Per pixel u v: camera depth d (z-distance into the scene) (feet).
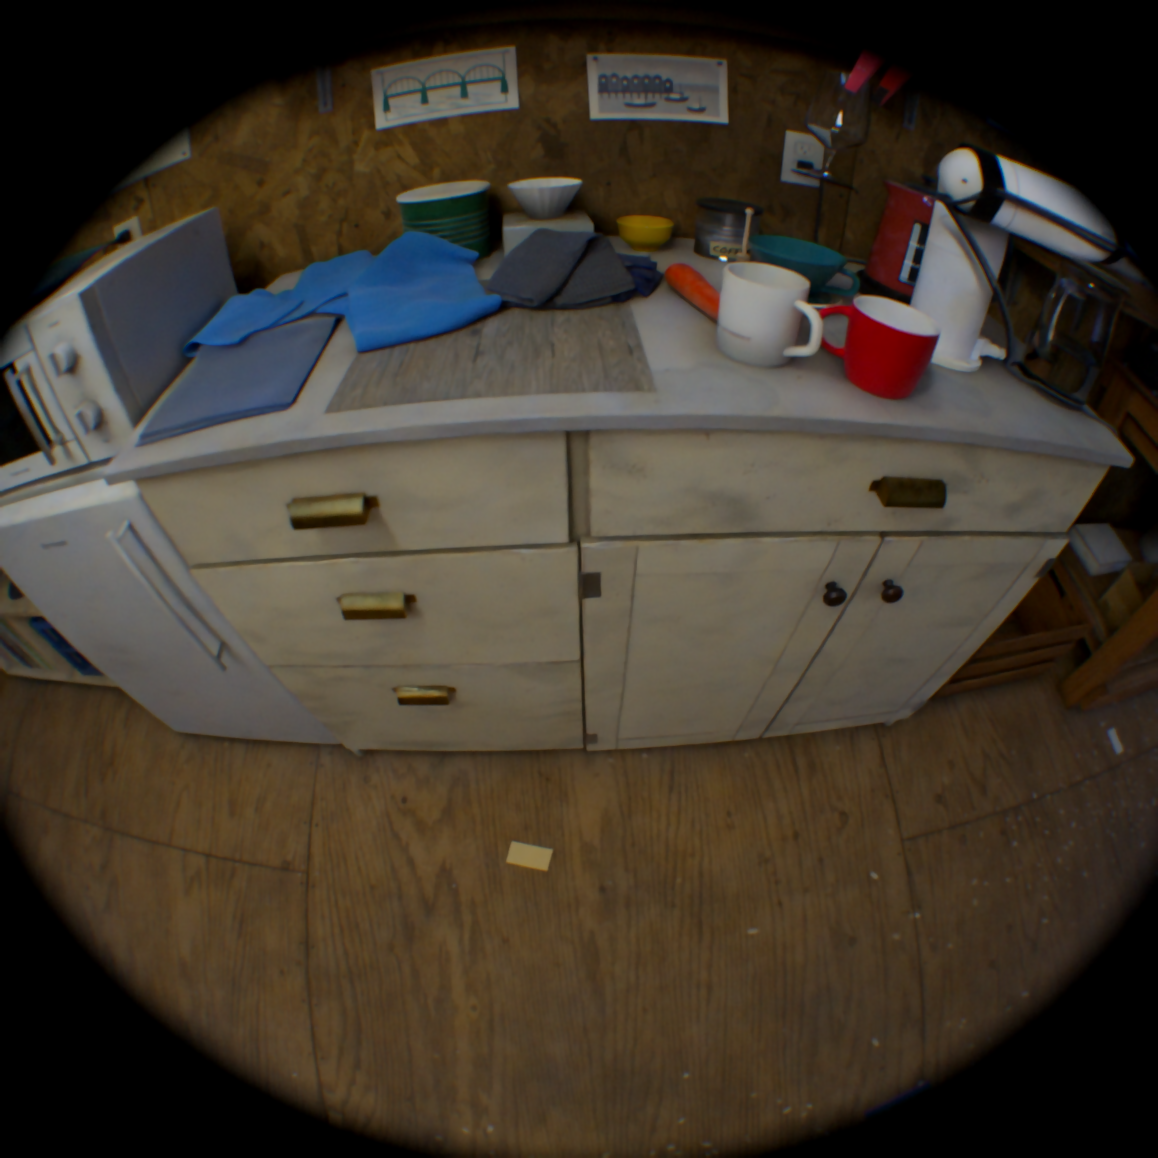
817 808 3.621
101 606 2.265
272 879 3.172
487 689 2.887
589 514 1.903
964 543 2.100
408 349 1.783
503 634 2.466
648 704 3.125
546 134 2.143
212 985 2.496
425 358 1.733
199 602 2.294
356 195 2.310
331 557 2.018
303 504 1.717
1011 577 2.346
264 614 2.257
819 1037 2.482
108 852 3.021
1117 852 2.954
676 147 2.231
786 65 1.681
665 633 2.525
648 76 1.826
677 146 2.225
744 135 2.137
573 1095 2.279
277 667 2.642
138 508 1.765
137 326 1.544
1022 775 3.617
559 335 1.815
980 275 1.502
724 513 1.925
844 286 2.338
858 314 1.473
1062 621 3.897
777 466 1.754
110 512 1.752
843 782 3.736
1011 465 1.737
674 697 3.073
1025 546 2.135
